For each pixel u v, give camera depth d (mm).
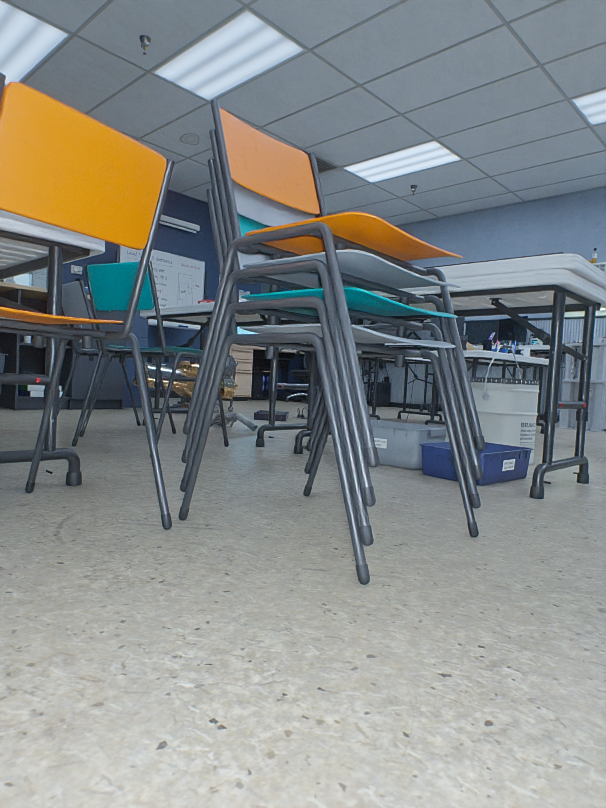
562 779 491
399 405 8220
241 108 4928
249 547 1109
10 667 624
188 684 609
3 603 790
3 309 991
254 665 656
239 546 1112
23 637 694
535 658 710
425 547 1173
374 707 584
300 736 530
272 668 652
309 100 4723
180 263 6869
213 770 479
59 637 699
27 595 821
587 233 6440
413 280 1204
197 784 461
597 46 3775
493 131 5110
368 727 550
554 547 1225
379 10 3536
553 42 3766
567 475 2311
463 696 614
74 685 595
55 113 893
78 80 4596
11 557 979
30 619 744
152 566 971
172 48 4071
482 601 892
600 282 1893
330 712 571
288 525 1291
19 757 482
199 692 595
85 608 788
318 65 4191
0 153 857
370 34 3784
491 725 564
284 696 596
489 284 1840
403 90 4482
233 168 1281
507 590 946
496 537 1282
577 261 1692
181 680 616
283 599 857
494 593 929
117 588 866
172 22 3768
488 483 1975
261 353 8013
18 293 4081
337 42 3893
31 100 860
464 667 678
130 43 4037
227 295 1175
